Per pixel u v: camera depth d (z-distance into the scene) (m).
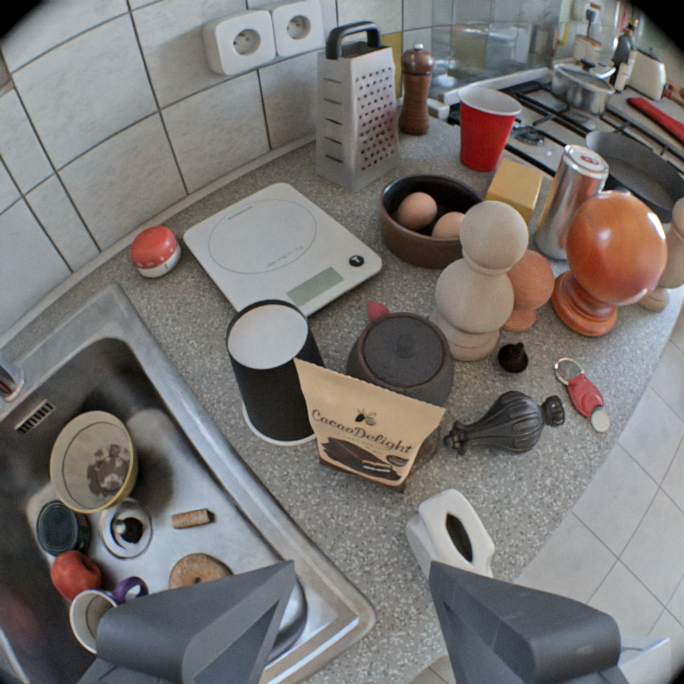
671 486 1.108
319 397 0.218
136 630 0.058
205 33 0.361
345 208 0.522
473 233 0.286
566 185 0.374
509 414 0.315
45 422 0.451
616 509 1.104
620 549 1.033
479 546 0.243
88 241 0.472
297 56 0.481
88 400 0.490
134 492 0.506
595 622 0.054
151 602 0.071
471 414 0.373
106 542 0.471
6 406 0.398
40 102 0.294
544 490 0.331
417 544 0.280
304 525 0.331
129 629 0.058
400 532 0.324
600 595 0.967
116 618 0.059
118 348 0.459
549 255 0.467
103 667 0.052
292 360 0.280
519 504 0.327
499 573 0.298
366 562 0.313
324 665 0.268
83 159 0.388
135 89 0.370
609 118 0.787
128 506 0.499
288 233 0.475
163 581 0.445
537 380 0.386
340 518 0.333
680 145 0.686
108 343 0.451
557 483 0.332
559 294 0.413
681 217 0.317
